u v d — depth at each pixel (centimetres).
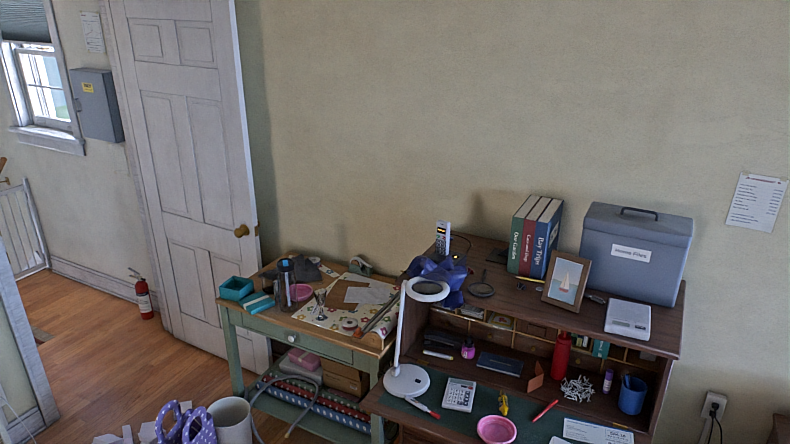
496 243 226.4
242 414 264.7
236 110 247.0
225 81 243.9
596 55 189.3
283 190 280.9
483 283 195.5
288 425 279.1
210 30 238.5
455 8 206.1
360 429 248.6
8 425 258.8
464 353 211.0
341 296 248.3
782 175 176.3
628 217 184.5
